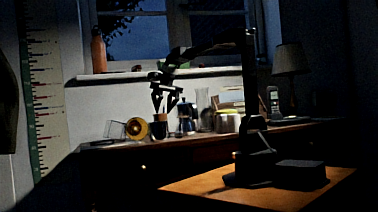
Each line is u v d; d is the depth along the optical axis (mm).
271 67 1715
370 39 1746
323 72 1846
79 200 1462
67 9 1456
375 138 1777
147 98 1556
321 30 1845
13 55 1391
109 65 1701
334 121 1339
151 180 1141
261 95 1731
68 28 1456
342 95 1882
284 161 859
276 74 1559
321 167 785
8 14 1387
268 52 1923
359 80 1847
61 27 1448
